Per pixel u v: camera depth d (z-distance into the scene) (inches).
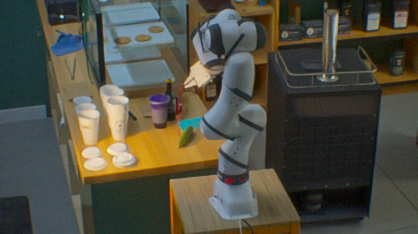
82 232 176.08
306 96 169.23
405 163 210.40
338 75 176.39
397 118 232.73
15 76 226.41
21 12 219.16
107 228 141.34
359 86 171.49
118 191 138.78
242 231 122.93
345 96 172.50
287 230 124.52
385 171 207.00
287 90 169.85
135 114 155.78
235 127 121.16
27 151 216.81
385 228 184.78
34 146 219.22
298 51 188.07
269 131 190.68
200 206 127.35
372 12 234.60
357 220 187.85
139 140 146.83
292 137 175.34
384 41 252.07
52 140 222.17
